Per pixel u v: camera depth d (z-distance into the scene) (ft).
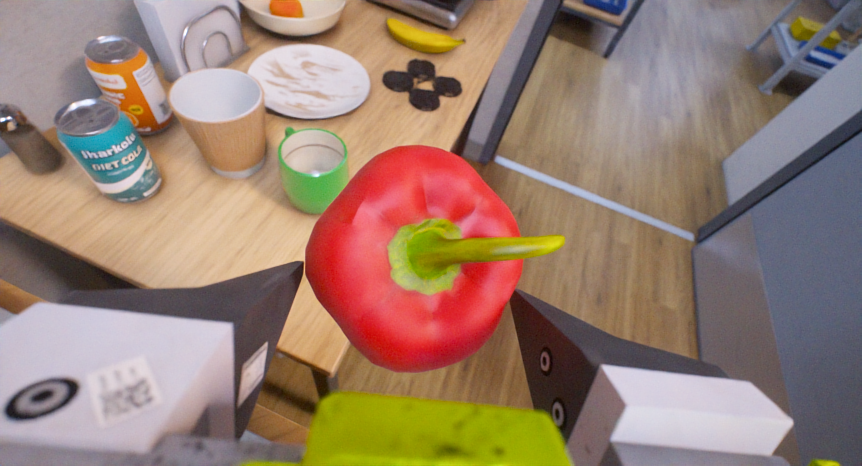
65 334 0.223
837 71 5.004
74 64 1.712
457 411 0.171
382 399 0.170
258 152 1.642
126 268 1.377
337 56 2.271
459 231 0.448
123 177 1.393
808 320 3.285
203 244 1.482
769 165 5.482
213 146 1.484
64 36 1.632
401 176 0.411
